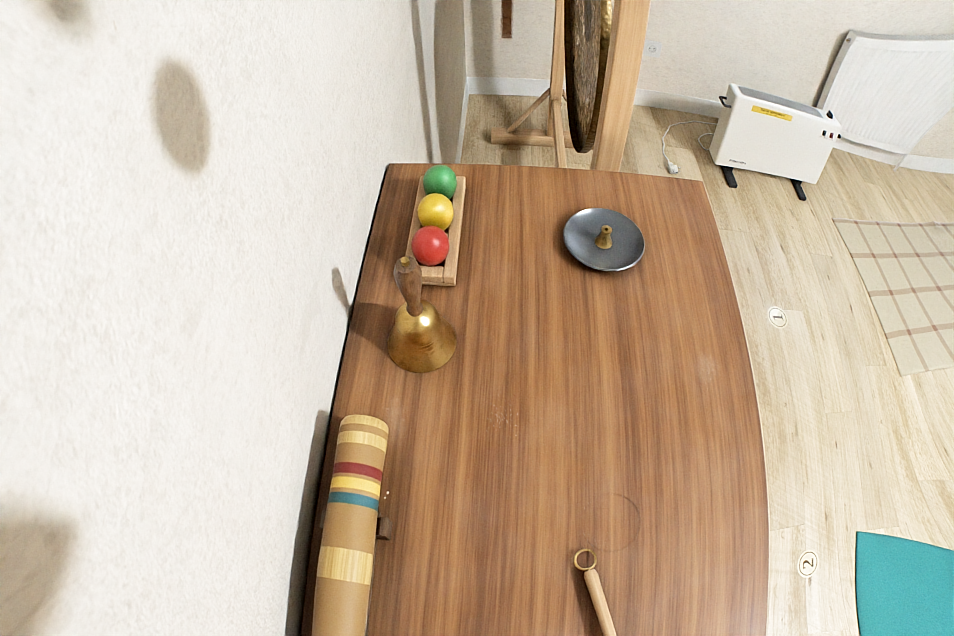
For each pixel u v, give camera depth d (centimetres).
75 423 17.5
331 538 42.0
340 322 59.5
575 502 49.6
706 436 52.5
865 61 155.1
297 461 46.5
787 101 155.8
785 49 170.1
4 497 13.1
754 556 44.3
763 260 166.2
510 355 58.9
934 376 135.2
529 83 213.5
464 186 71.3
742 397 54.6
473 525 48.8
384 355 59.4
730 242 170.7
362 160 64.3
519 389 56.6
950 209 185.5
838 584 102.5
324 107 48.5
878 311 151.9
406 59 85.7
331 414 57.0
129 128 20.1
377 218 70.9
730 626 40.2
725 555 44.9
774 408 135.9
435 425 54.7
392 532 48.5
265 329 39.4
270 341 40.4
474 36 195.4
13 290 13.7
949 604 97.2
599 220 68.7
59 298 16.5
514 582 45.5
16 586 13.4
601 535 47.6
